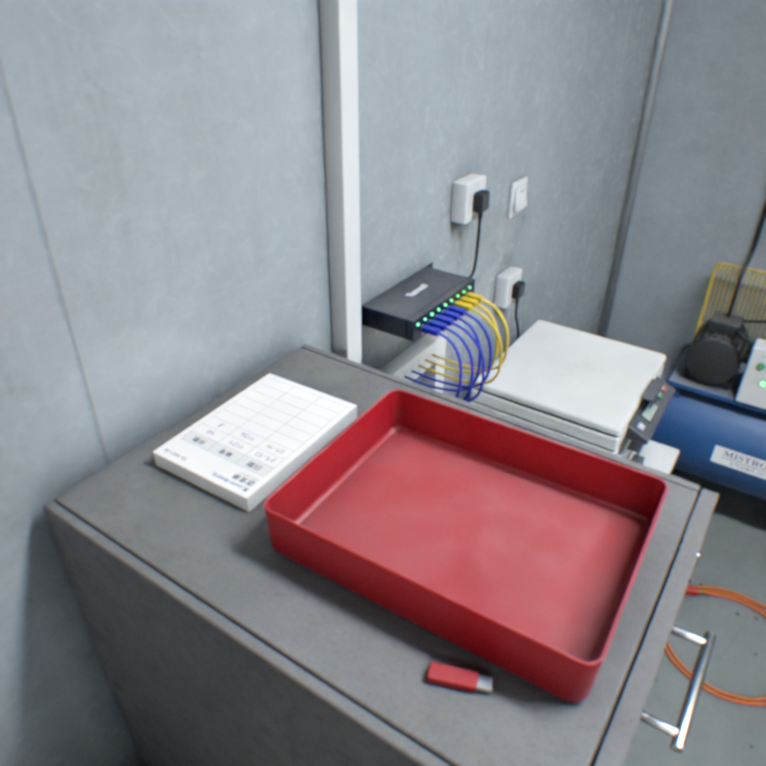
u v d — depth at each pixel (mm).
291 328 1022
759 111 2180
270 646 566
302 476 678
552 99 1623
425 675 540
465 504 713
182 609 606
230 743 705
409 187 1186
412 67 1077
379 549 656
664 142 2393
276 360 1015
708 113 2270
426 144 1189
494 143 1423
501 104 1394
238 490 704
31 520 728
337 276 1053
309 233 987
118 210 702
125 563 642
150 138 707
